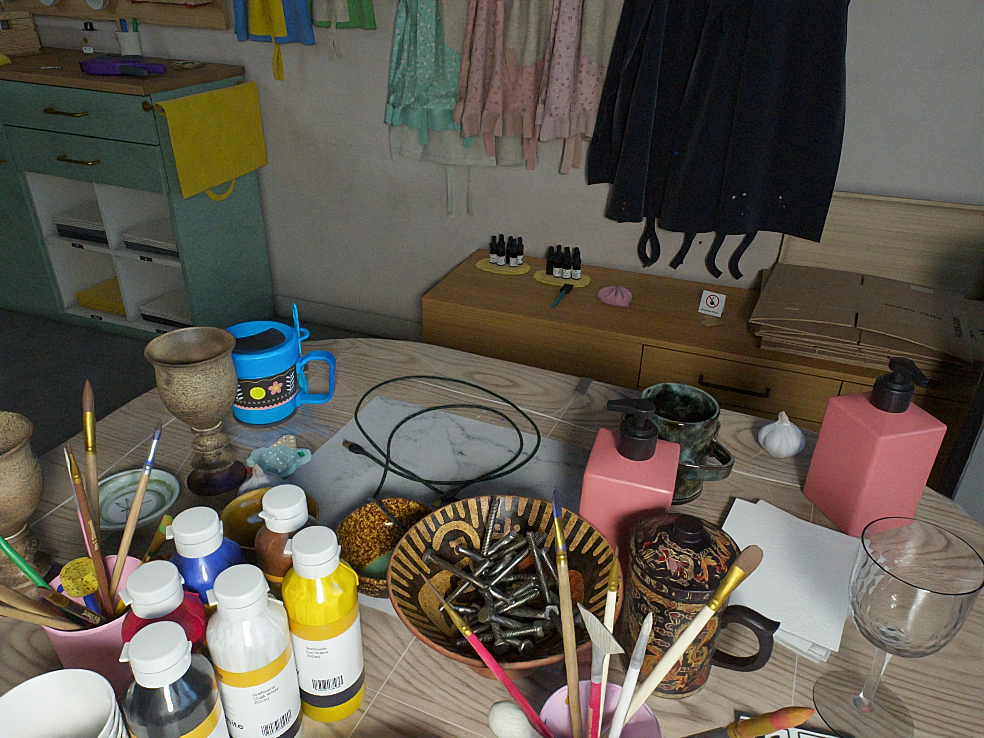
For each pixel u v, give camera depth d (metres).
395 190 2.516
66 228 2.603
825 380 1.815
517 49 2.074
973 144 1.872
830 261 2.077
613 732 0.479
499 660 0.561
